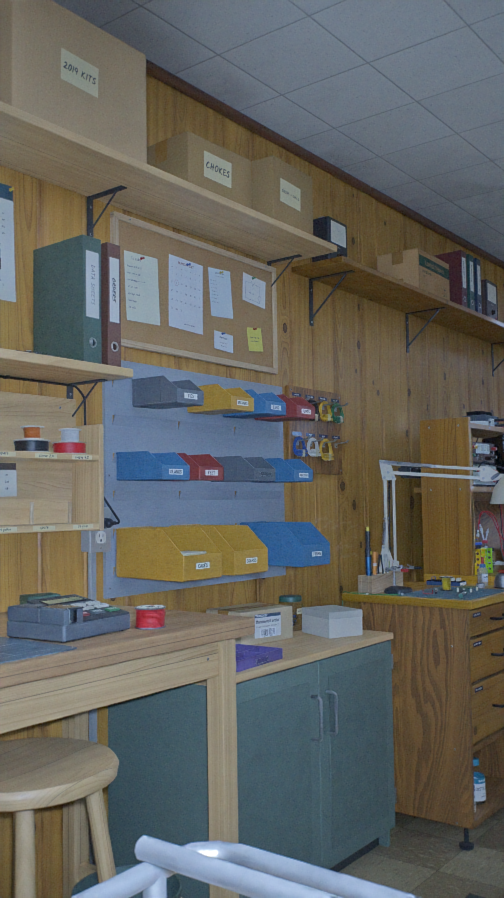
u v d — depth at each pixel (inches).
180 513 96.28
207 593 100.06
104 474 87.68
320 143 118.04
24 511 79.35
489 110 108.80
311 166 122.51
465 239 162.74
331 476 122.72
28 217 81.87
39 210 83.03
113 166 80.10
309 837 86.72
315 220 119.07
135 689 62.16
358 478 128.70
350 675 94.38
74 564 84.40
